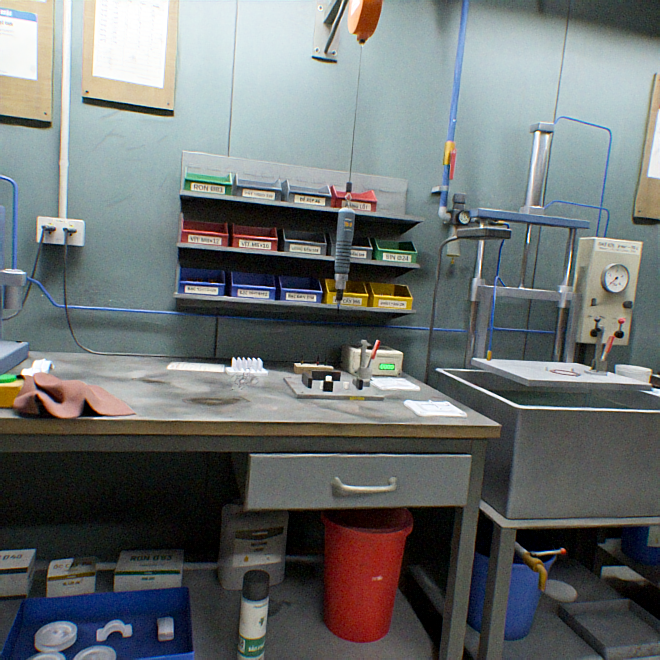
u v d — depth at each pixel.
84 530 1.819
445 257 1.989
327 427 1.204
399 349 1.993
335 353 1.939
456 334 2.037
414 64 1.875
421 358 2.017
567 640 1.659
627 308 2.013
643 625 1.765
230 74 1.746
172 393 1.332
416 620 1.615
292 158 1.822
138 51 1.667
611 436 1.447
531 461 1.402
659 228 2.178
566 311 2.130
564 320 1.941
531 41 1.960
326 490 1.224
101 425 1.095
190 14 1.698
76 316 1.731
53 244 1.691
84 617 1.495
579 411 1.415
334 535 1.483
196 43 1.712
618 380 1.610
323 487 1.221
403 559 1.990
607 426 1.441
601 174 2.090
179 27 1.696
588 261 1.977
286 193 1.685
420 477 1.273
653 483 1.497
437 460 1.277
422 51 1.876
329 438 1.227
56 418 1.073
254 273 1.819
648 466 1.486
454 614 1.358
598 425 1.434
